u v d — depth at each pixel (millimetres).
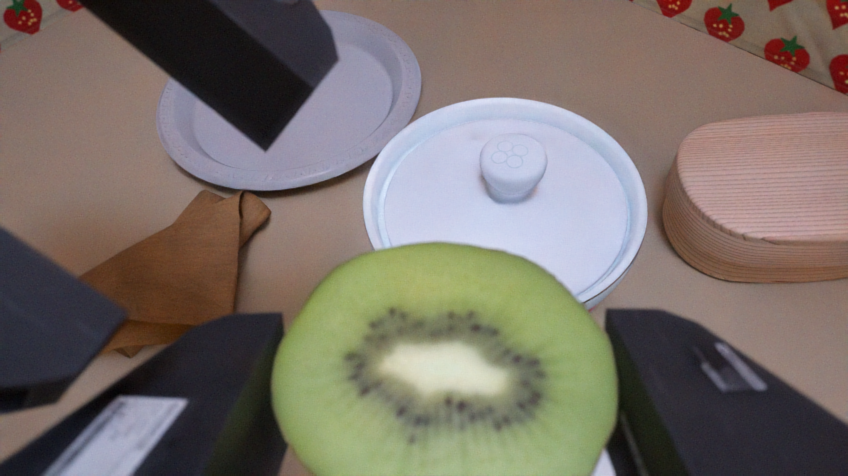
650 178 468
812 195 377
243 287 427
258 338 104
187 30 110
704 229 382
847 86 509
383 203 337
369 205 323
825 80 519
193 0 104
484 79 542
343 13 577
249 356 99
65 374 72
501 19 592
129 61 580
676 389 89
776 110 506
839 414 357
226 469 83
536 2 606
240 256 442
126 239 456
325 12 579
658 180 467
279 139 509
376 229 319
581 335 108
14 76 576
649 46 560
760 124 414
